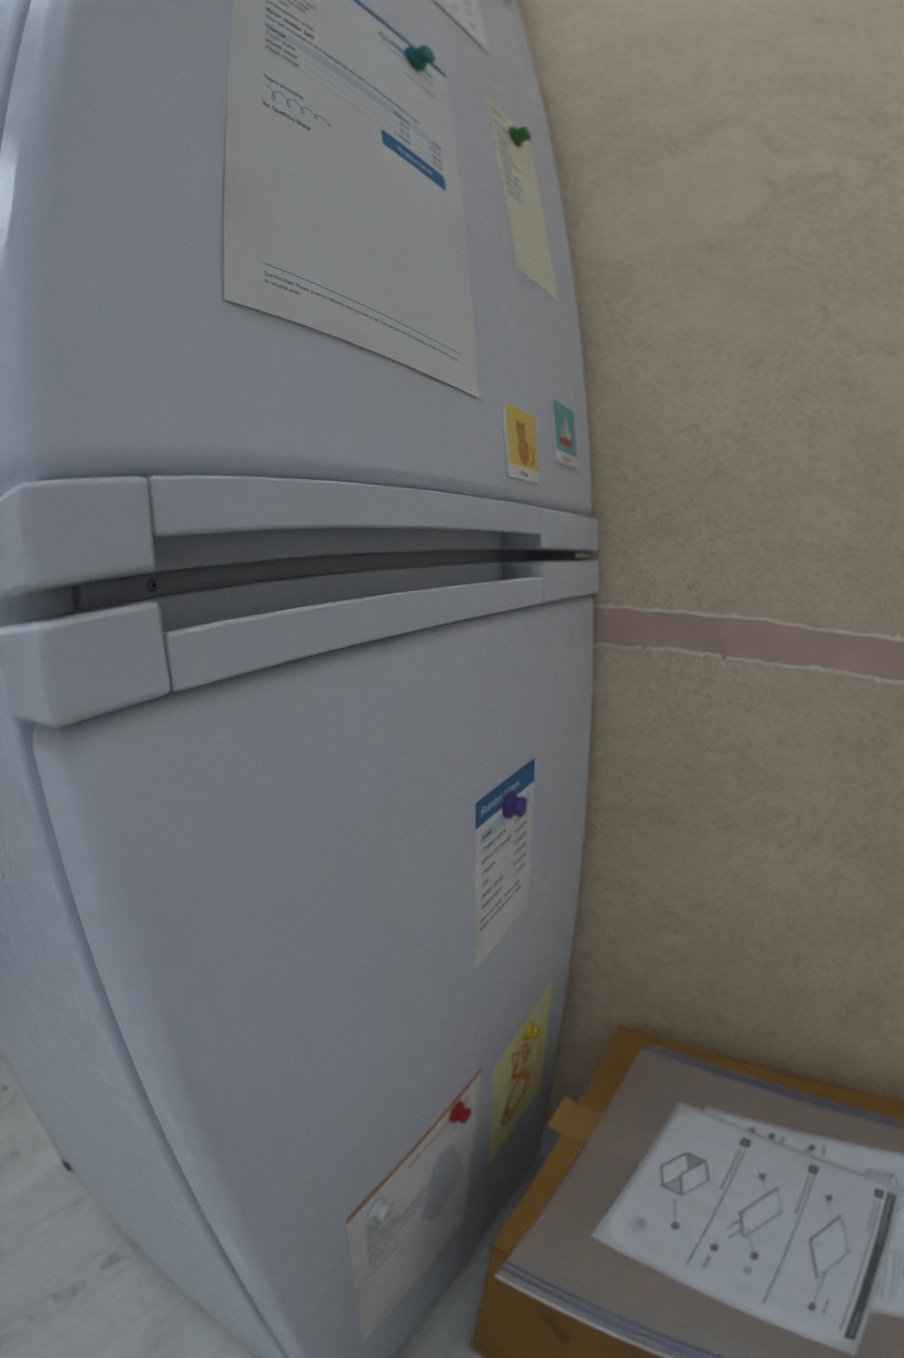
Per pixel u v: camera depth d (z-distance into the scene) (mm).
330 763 288
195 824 229
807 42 175
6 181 115
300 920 289
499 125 306
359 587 331
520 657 444
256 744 248
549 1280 423
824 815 508
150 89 121
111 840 199
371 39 184
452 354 308
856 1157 437
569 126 381
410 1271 531
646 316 448
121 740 196
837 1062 552
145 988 221
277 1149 304
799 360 379
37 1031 409
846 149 235
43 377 143
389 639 315
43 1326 591
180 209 155
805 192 289
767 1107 540
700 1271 382
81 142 115
